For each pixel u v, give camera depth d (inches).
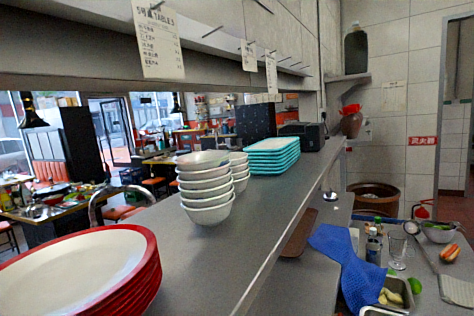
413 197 99.51
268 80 24.54
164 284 12.94
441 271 39.44
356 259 40.54
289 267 33.70
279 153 28.98
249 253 14.85
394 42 91.02
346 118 66.15
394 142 98.30
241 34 24.12
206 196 17.19
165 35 12.36
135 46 13.36
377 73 95.73
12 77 9.29
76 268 11.71
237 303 11.15
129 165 321.75
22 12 9.05
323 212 48.96
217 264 14.13
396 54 91.55
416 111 92.60
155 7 11.73
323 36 63.99
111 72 12.13
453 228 46.60
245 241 16.24
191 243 16.73
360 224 56.49
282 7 35.02
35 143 206.19
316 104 57.16
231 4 22.41
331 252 35.75
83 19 10.43
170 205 24.26
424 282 37.59
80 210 101.75
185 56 16.92
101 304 8.86
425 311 32.69
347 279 34.01
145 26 11.27
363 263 40.03
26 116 104.55
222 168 17.30
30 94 105.09
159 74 12.01
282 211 20.14
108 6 10.78
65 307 9.23
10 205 99.92
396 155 98.99
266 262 13.94
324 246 36.91
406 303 32.76
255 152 30.36
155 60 11.79
